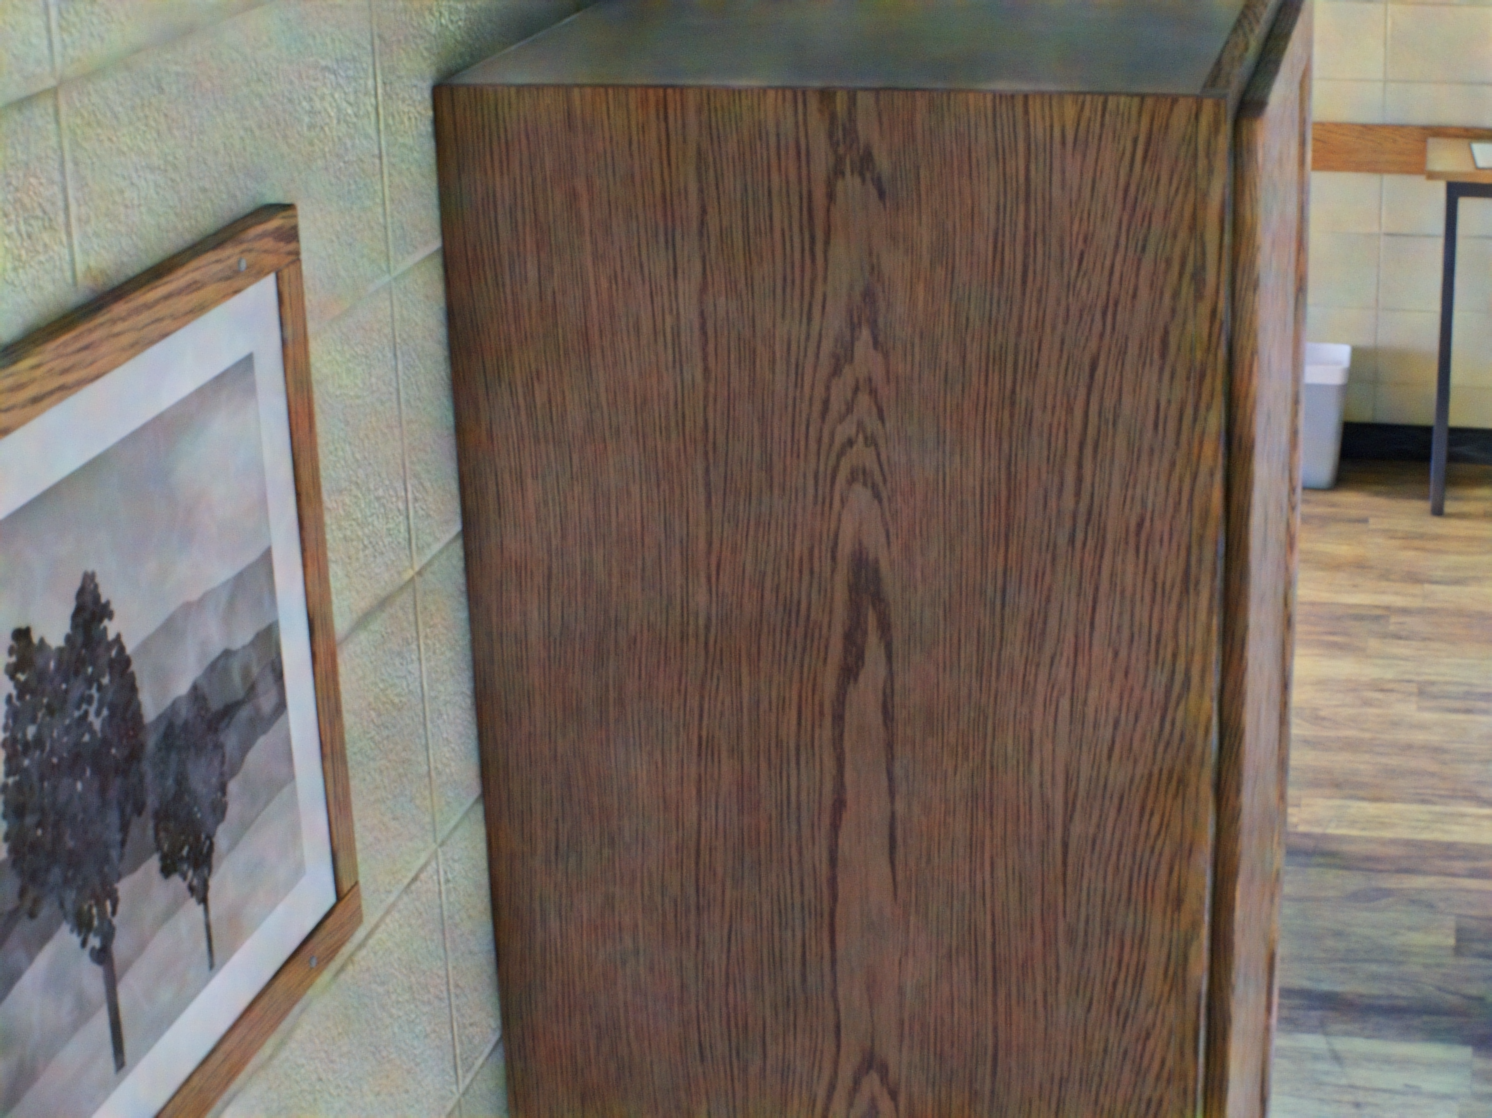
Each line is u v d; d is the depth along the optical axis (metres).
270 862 1.548
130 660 1.364
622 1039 1.989
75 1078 1.324
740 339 1.775
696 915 1.936
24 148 1.259
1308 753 5.370
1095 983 1.876
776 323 1.765
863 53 1.830
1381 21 6.719
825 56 1.823
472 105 1.764
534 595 1.879
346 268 1.651
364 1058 1.749
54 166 1.288
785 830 1.894
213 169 1.461
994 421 1.752
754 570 1.831
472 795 1.928
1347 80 6.793
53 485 1.275
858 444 1.780
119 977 1.367
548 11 1.990
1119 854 1.837
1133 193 1.677
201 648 1.445
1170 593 1.762
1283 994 4.462
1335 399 6.783
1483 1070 4.198
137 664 1.372
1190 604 1.762
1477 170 6.316
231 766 1.490
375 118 1.680
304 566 1.570
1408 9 6.691
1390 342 7.001
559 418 1.827
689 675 1.870
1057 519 1.764
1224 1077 1.904
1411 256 6.909
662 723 1.889
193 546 1.429
